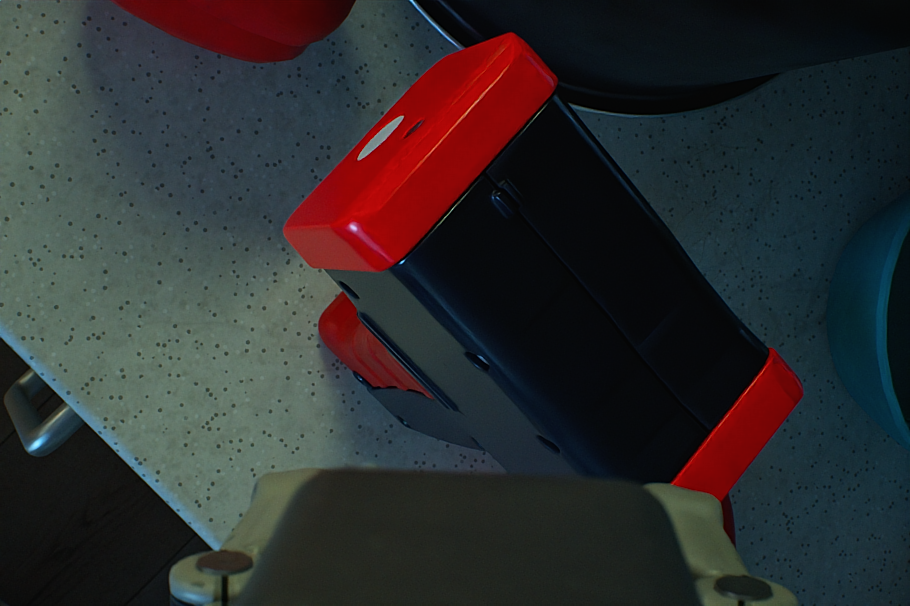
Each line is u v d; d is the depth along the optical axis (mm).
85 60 391
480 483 76
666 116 463
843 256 486
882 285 432
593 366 254
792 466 493
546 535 68
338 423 425
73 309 393
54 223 390
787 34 341
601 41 392
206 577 139
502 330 244
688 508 168
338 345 409
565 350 250
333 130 420
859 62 496
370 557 64
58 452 1244
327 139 420
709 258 475
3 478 1227
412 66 429
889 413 446
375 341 363
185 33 368
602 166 250
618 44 389
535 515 71
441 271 237
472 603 59
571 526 69
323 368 423
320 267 273
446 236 237
